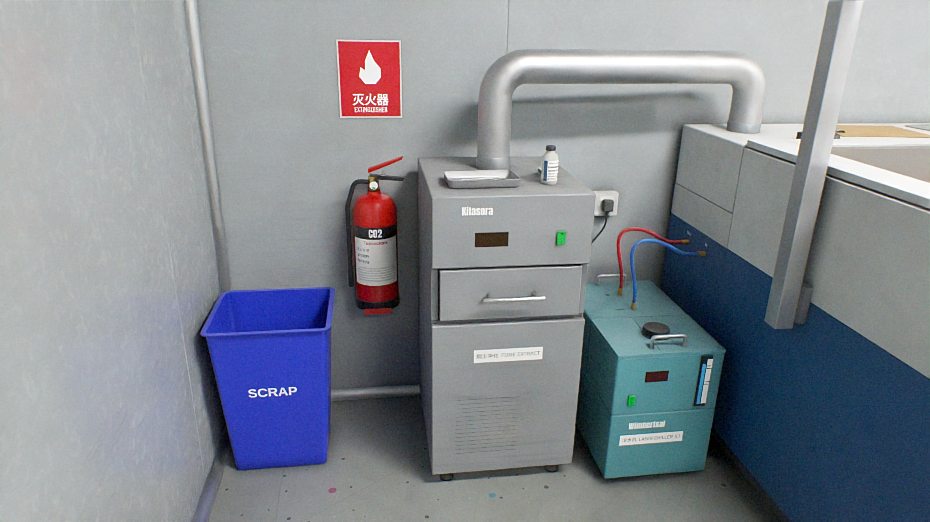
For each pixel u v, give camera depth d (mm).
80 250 1167
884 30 2248
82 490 1143
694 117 2258
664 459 1988
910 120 2385
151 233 1541
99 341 1234
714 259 2061
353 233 2108
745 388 1911
